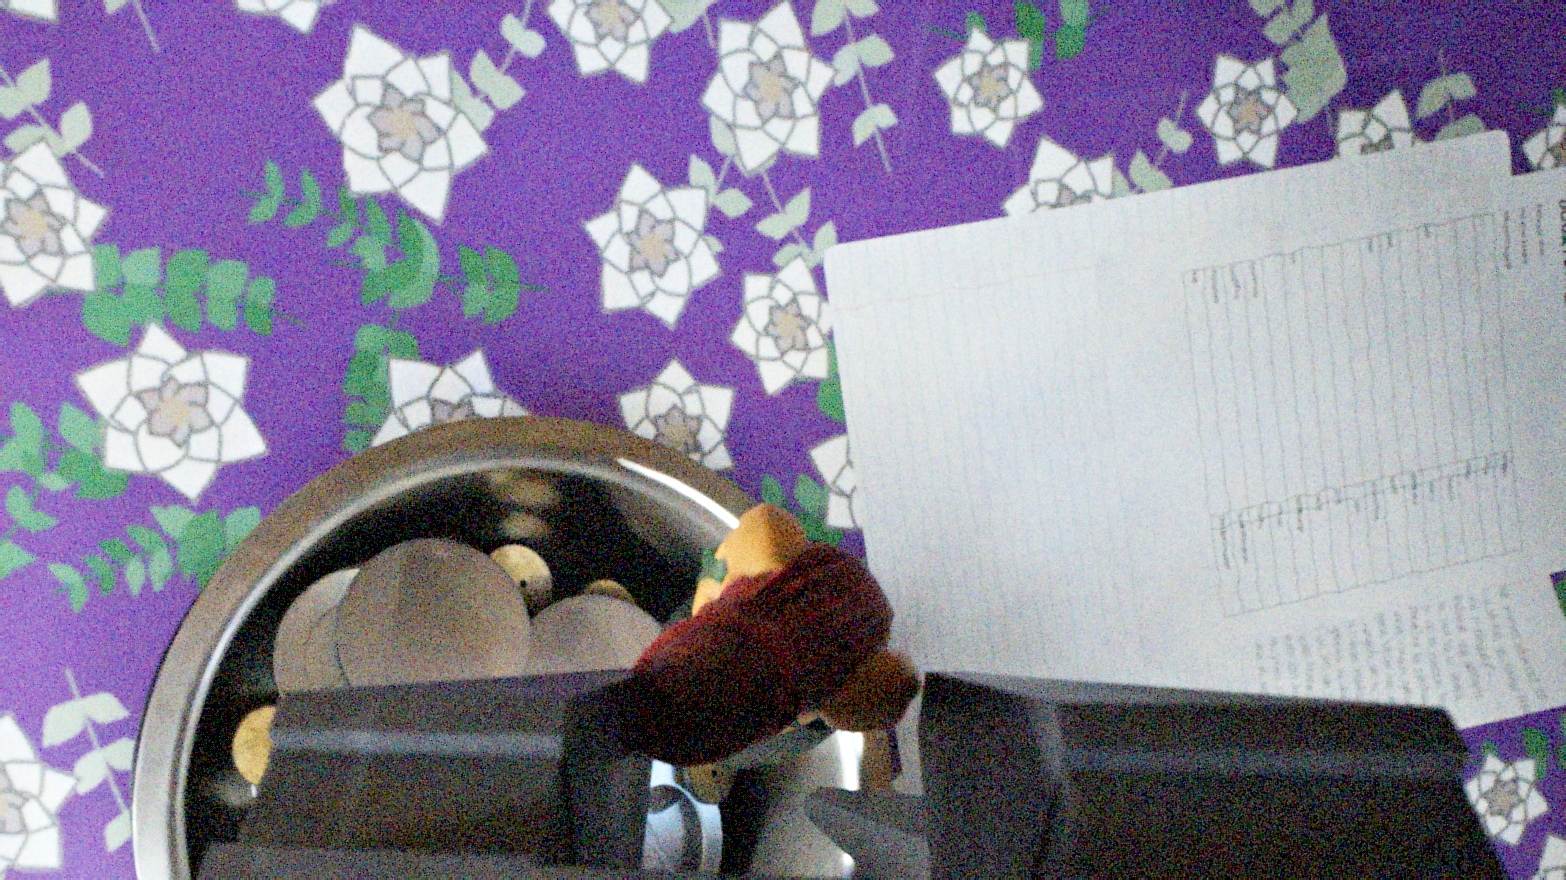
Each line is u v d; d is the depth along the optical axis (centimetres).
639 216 46.0
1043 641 51.1
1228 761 10.2
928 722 18.8
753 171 47.0
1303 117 52.9
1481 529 56.0
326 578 40.2
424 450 34.6
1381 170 53.9
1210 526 52.7
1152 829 10.0
